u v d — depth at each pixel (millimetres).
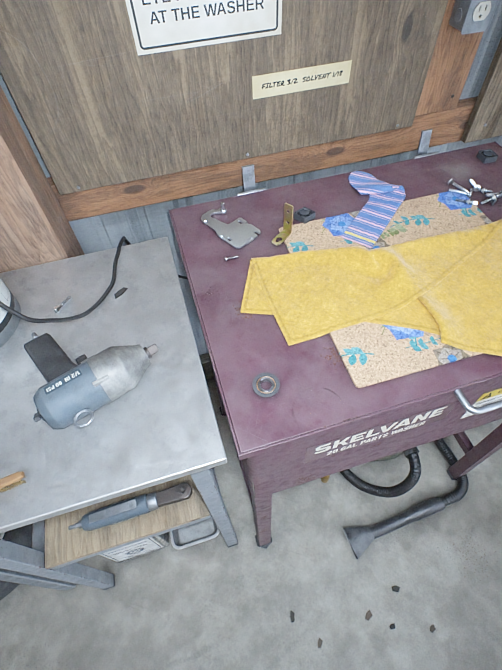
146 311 696
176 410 586
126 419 580
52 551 833
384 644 1099
